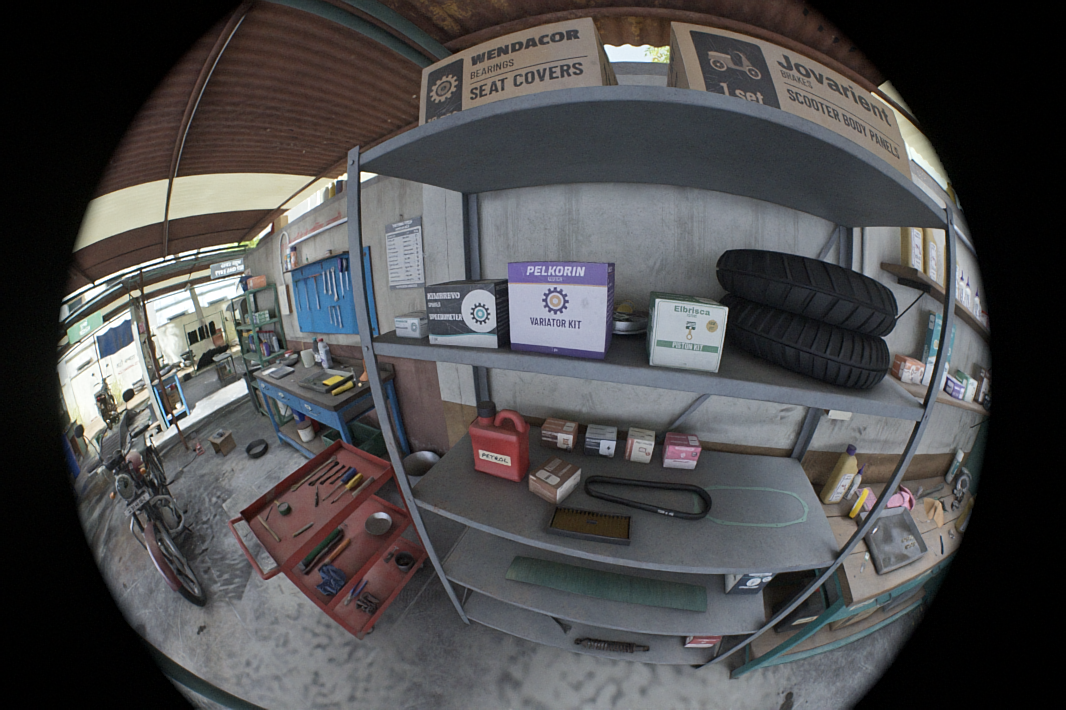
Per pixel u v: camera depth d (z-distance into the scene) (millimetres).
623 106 251
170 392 2506
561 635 912
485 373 1011
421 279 1570
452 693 696
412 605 1130
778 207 494
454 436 1223
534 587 813
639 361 384
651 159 434
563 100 258
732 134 243
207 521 1177
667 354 356
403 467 691
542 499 692
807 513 469
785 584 807
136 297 1912
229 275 4908
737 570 415
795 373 326
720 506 590
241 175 974
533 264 380
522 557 920
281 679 457
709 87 208
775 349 336
